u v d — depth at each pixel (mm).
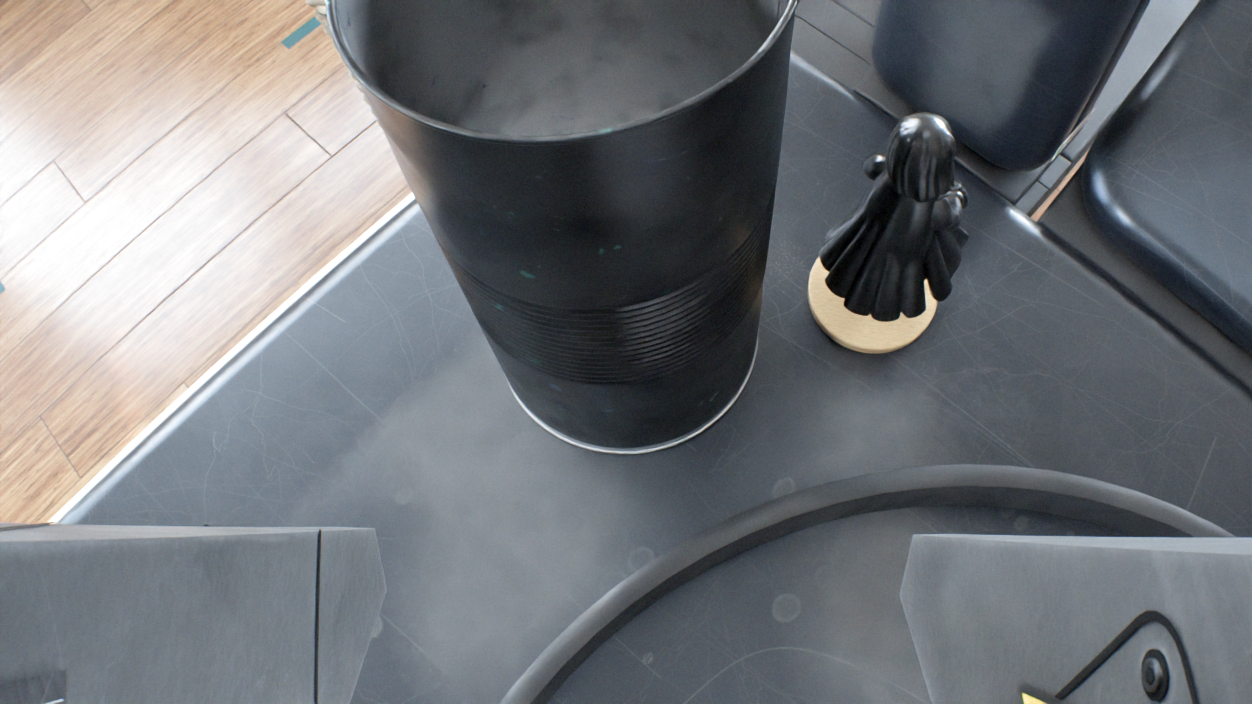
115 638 57
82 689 53
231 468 366
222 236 1014
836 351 370
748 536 320
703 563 321
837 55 463
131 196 1047
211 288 989
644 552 342
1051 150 393
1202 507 336
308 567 96
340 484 360
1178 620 56
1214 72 372
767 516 318
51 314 990
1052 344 367
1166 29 463
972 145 416
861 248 319
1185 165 373
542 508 351
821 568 336
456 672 328
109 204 1045
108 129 1091
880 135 411
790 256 388
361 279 397
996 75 366
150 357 960
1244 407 352
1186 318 392
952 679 102
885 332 363
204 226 1022
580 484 354
